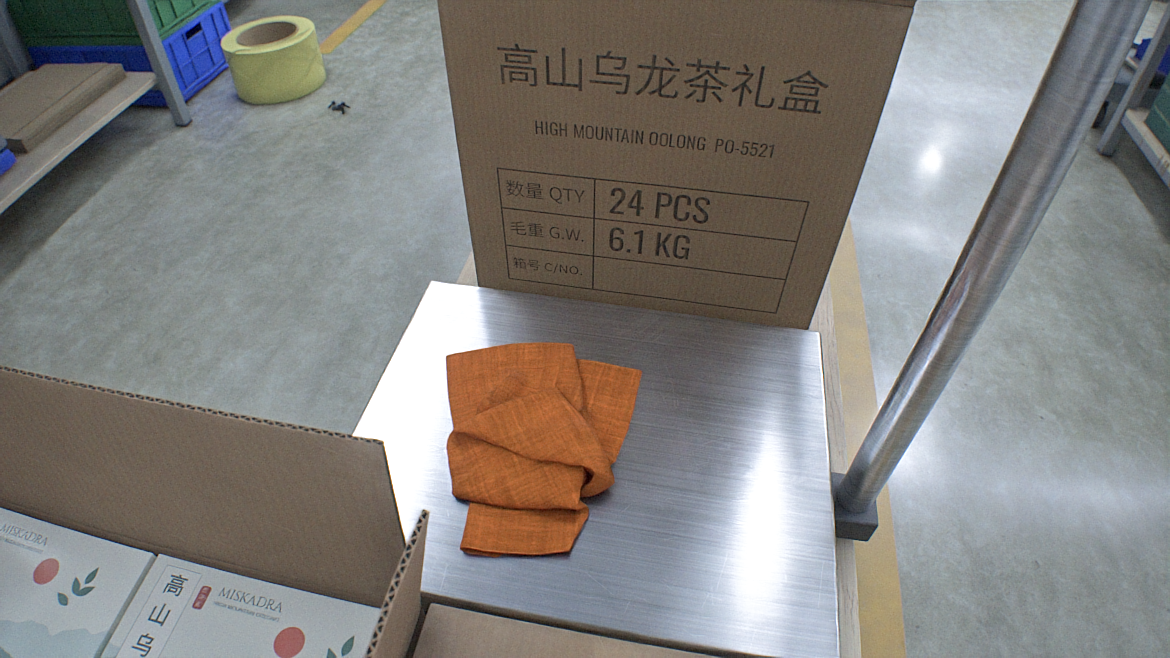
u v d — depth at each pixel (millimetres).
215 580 504
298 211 1797
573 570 599
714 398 735
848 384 1389
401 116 2152
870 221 1778
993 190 424
